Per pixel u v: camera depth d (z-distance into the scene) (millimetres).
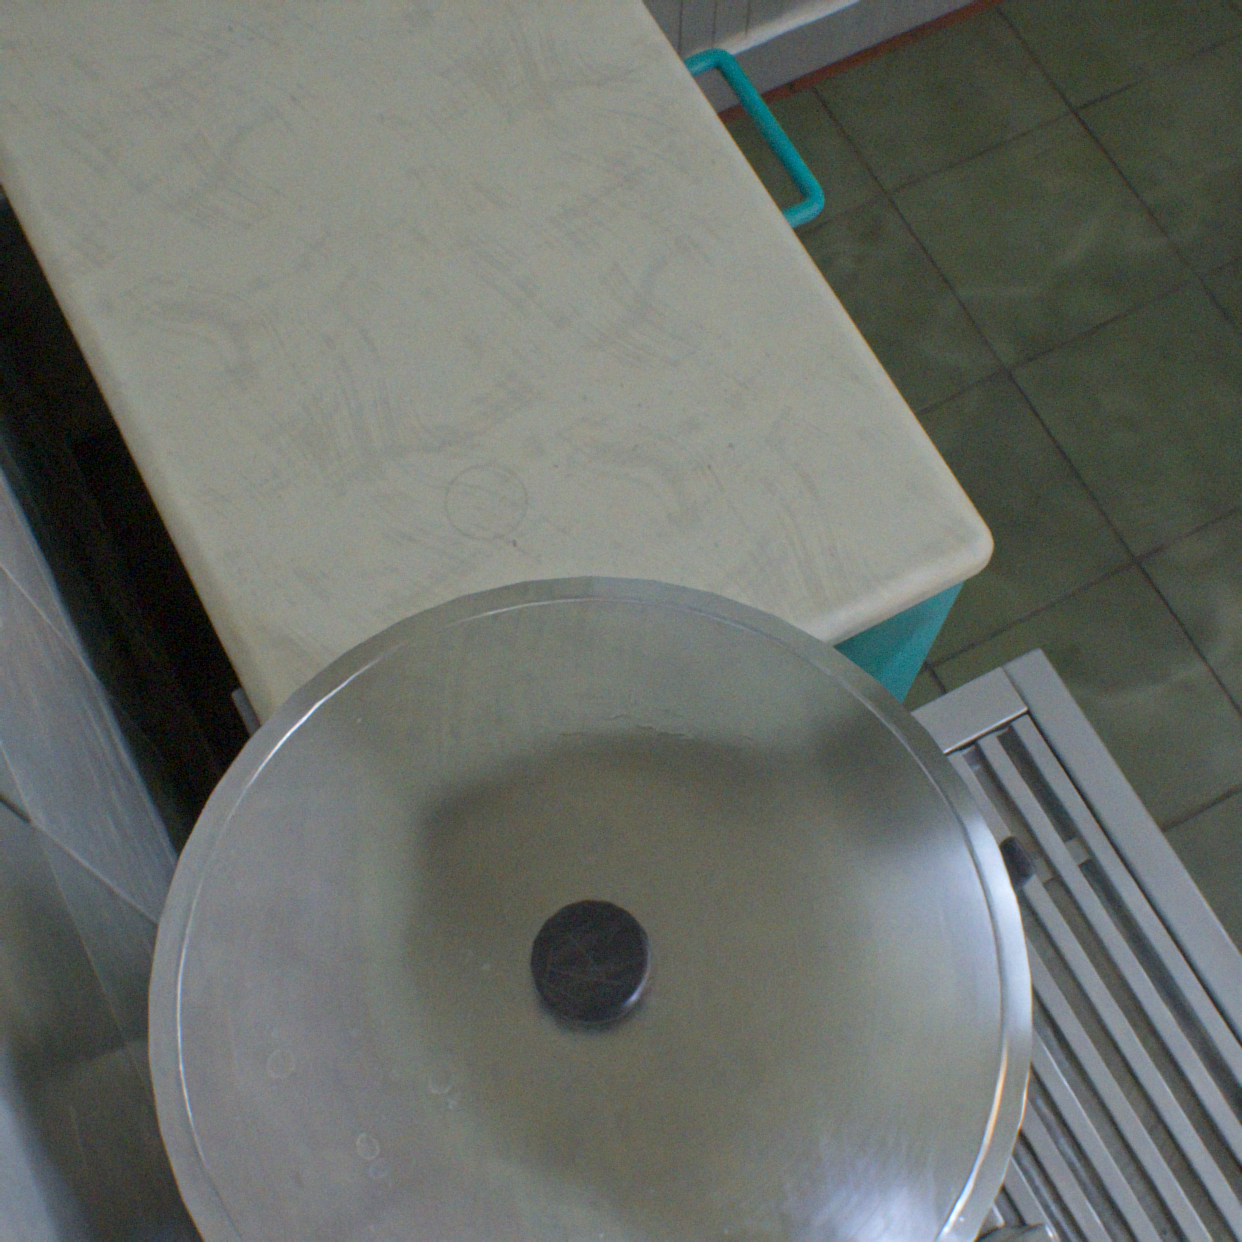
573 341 1264
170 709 1724
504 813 501
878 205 2295
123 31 1353
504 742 510
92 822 910
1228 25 2411
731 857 497
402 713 521
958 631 2084
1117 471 2164
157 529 2111
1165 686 2064
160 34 1353
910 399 2194
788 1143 472
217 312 1267
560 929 470
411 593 1192
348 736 520
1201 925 1093
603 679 523
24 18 1356
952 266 2264
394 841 499
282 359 1254
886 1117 480
